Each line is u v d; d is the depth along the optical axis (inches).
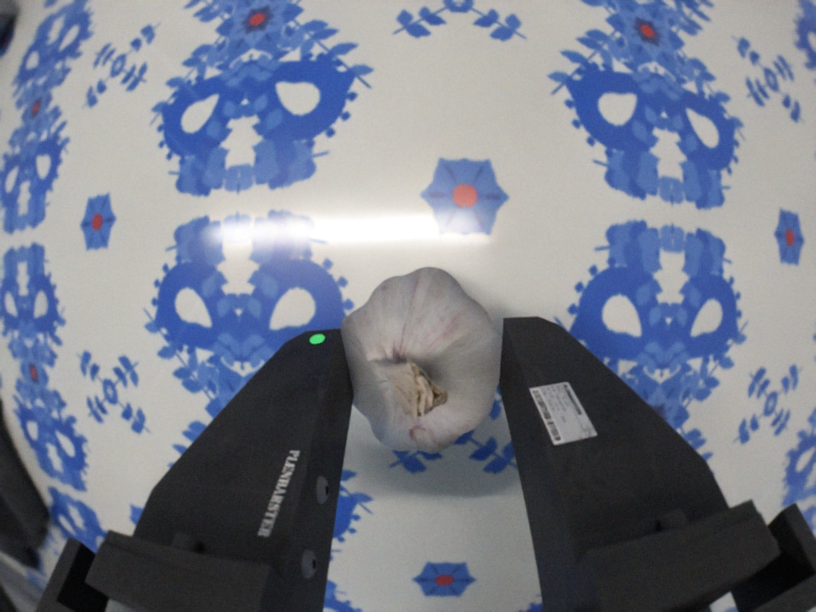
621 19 4.90
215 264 6.17
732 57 4.67
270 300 6.17
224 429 3.14
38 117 6.07
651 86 5.08
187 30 5.56
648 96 5.12
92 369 6.78
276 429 3.11
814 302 5.21
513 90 5.37
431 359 4.33
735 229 5.29
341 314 6.11
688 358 5.72
